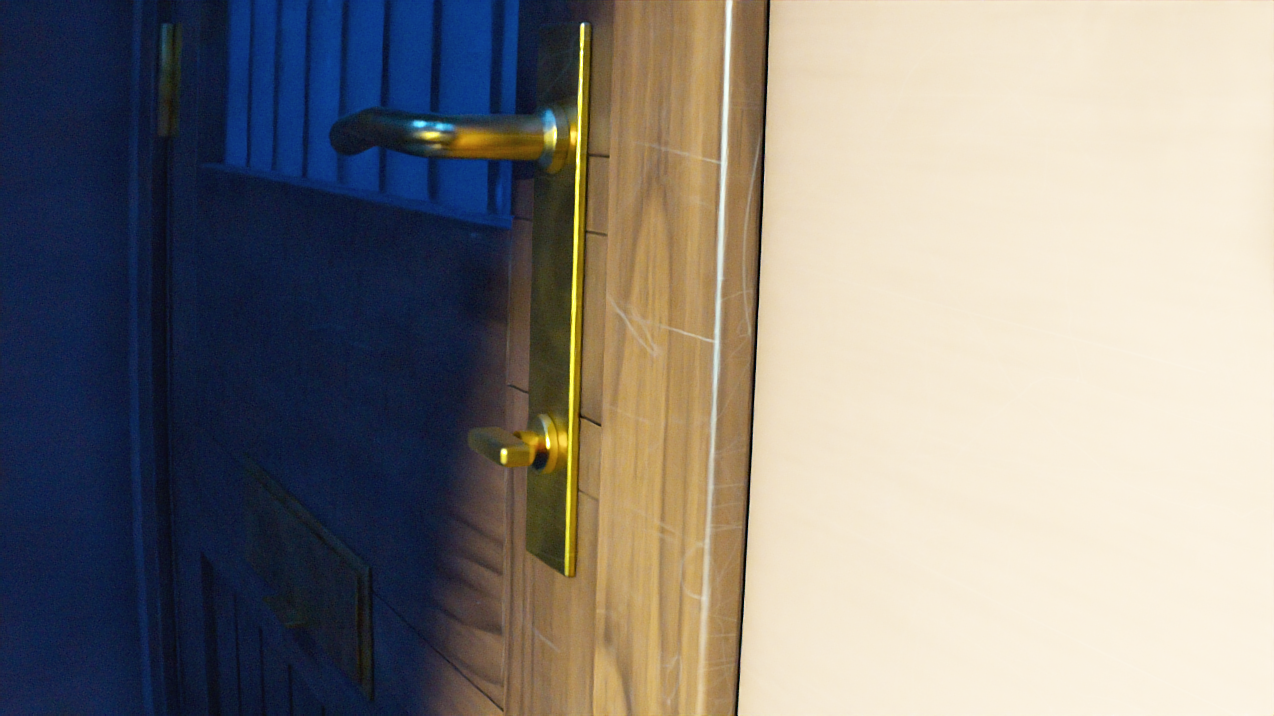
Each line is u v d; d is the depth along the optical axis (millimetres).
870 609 450
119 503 1646
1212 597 331
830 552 468
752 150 487
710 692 511
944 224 413
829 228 462
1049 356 378
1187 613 338
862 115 444
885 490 442
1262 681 317
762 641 505
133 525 1656
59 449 1607
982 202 399
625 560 554
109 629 1659
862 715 455
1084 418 368
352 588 892
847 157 452
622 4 538
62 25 1540
